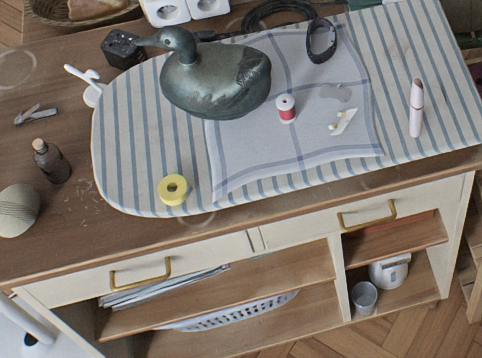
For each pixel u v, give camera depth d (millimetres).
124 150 1073
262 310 1704
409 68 1164
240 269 1495
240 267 1497
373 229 1489
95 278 1151
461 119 1104
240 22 1338
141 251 1072
